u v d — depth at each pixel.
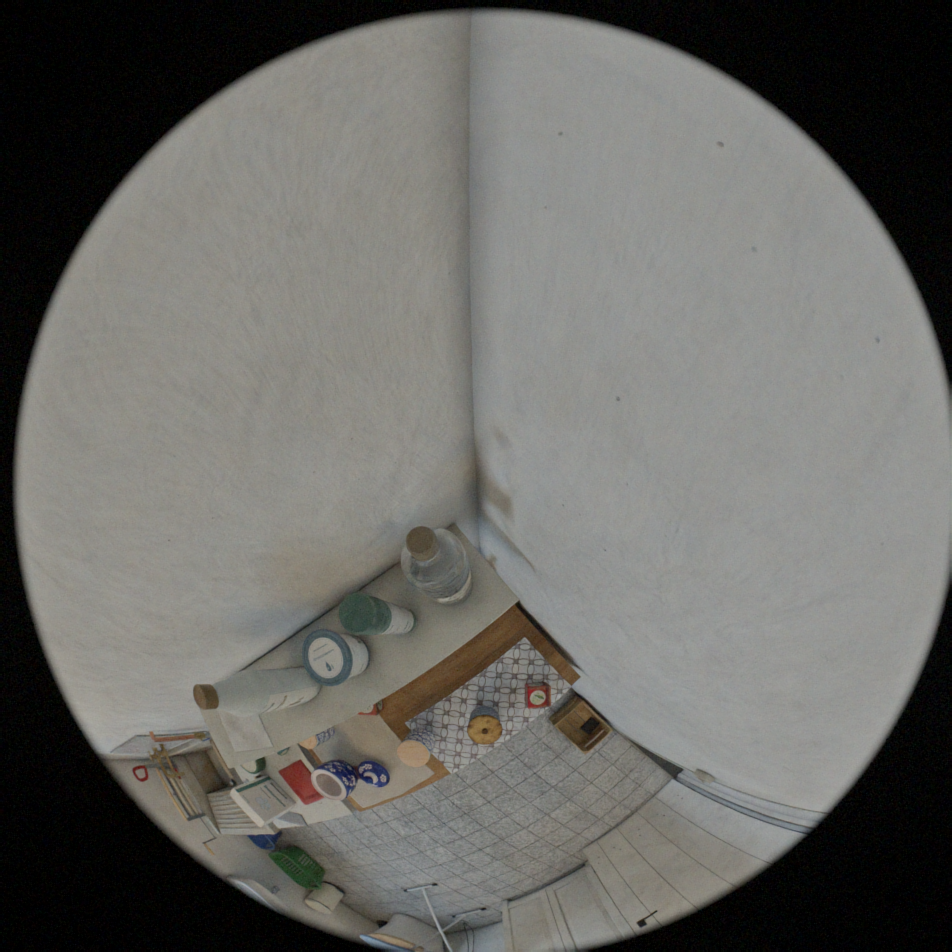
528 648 0.838
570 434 0.241
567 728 1.230
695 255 0.072
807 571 0.085
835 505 0.060
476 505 0.630
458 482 0.489
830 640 0.059
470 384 0.329
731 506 0.133
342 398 0.216
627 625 0.347
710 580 0.174
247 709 0.196
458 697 0.742
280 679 0.289
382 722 0.669
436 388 0.293
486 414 0.349
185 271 0.051
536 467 0.324
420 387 0.275
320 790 0.383
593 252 0.115
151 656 0.130
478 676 0.785
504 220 0.139
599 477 0.240
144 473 0.092
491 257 0.175
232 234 0.059
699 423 0.129
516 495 0.420
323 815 0.362
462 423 0.376
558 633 0.737
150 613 0.127
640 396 0.157
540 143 0.071
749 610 0.141
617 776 0.972
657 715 0.442
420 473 0.385
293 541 0.285
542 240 0.133
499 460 0.398
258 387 0.149
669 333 0.114
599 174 0.071
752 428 0.099
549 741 1.194
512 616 0.900
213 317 0.088
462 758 0.612
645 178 0.057
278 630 0.389
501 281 0.187
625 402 0.171
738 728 0.177
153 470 0.100
